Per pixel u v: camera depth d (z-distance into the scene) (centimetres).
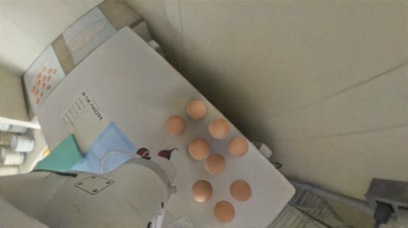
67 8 36.4
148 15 41.1
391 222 13.3
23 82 35.3
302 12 11.2
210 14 22.1
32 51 35.4
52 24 35.9
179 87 32.4
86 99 31.1
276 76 21.7
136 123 30.2
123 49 34.8
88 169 27.1
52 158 25.3
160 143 29.3
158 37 50.9
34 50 36.0
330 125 18.4
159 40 52.7
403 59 5.5
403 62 5.7
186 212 26.1
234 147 24.7
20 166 39.9
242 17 17.9
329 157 23.2
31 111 32.7
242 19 18.2
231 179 28.0
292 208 45.5
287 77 19.9
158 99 31.6
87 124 29.6
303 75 17.1
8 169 33.6
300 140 28.5
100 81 32.4
